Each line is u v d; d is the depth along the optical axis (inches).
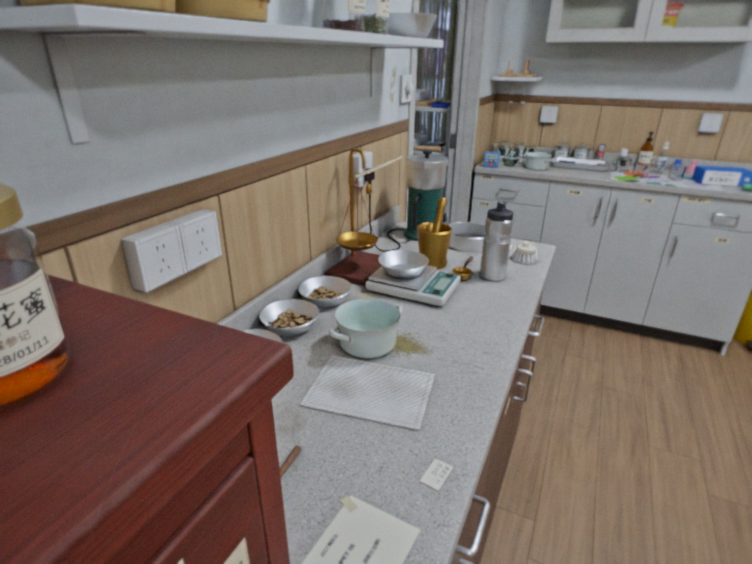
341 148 49.98
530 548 58.13
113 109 26.46
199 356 12.10
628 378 89.11
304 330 39.80
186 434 9.65
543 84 106.43
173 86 29.77
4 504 8.09
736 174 87.14
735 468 69.72
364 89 52.63
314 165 46.04
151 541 10.08
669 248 92.23
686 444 73.98
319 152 46.22
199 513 11.26
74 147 24.91
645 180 91.38
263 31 26.09
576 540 59.14
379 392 33.11
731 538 59.54
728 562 56.70
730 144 96.01
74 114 24.39
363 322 40.42
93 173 26.12
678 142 99.66
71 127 24.38
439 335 40.19
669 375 90.05
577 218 97.42
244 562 13.35
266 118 38.47
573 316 108.13
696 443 74.19
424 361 36.75
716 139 96.68
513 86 109.05
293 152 42.37
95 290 15.43
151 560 10.20
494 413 31.45
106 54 25.51
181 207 32.14
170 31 20.83
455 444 28.91
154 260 29.41
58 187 24.56
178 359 11.97
